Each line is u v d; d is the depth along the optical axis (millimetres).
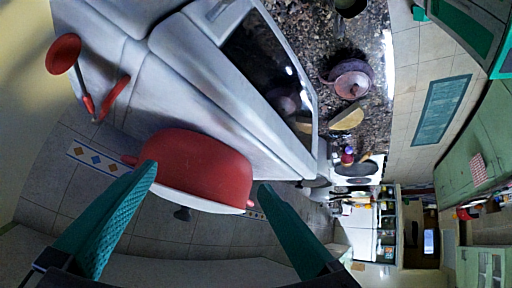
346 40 261
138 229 340
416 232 3113
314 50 305
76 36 76
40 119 189
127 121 242
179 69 115
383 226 2772
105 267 203
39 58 171
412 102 1110
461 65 598
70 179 233
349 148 599
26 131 161
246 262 571
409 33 657
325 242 1671
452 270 1132
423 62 766
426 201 3842
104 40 88
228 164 211
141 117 212
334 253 1081
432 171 2052
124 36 89
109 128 320
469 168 894
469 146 885
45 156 192
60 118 224
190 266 387
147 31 91
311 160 283
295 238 104
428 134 1357
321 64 331
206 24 119
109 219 57
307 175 284
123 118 236
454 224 1403
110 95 104
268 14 236
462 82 686
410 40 691
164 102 162
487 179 582
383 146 547
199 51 111
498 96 415
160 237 382
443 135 1260
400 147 1771
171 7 95
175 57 104
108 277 180
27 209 142
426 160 1826
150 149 193
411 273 1875
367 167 721
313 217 1370
